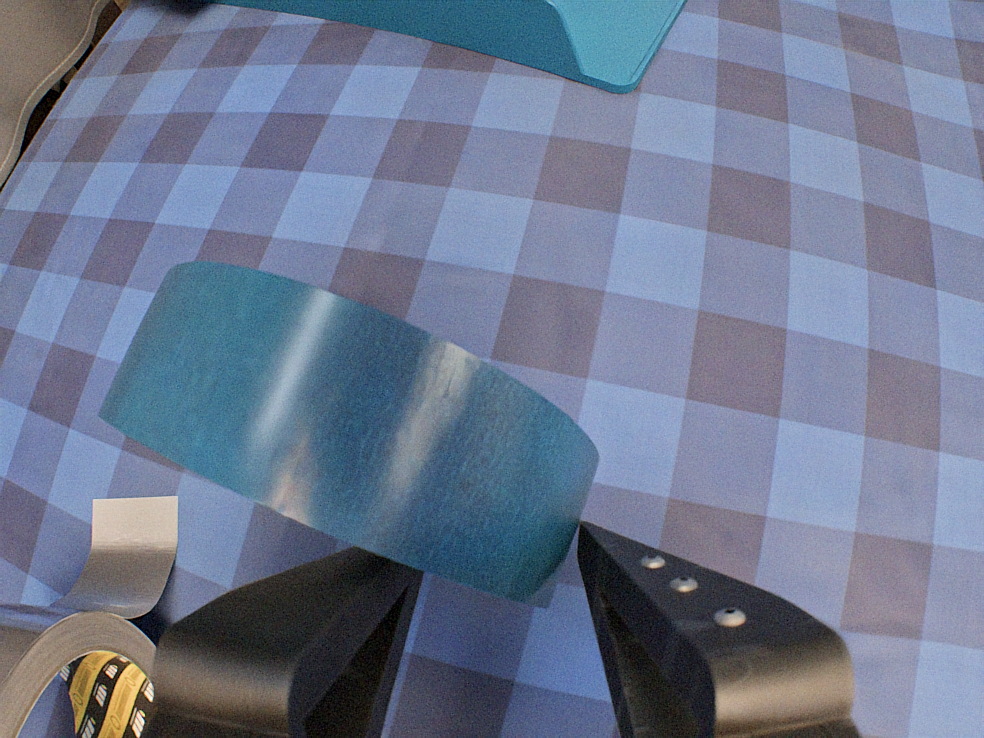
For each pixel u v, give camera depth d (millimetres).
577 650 183
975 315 203
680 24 271
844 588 177
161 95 298
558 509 120
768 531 188
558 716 176
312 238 247
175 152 278
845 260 218
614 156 245
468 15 253
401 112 266
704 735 64
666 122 248
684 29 269
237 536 208
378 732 101
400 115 265
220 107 285
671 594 89
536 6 230
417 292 232
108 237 265
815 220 225
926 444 189
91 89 315
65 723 187
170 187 270
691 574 97
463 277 232
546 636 186
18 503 222
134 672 168
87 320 249
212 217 259
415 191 249
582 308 223
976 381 194
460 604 192
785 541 186
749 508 192
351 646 87
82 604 181
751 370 207
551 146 250
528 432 110
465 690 182
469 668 185
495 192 244
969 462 184
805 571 182
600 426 207
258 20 310
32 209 284
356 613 90
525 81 265
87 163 288
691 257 225
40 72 313
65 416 234
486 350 221
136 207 269
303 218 251
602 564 117
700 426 203
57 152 298
